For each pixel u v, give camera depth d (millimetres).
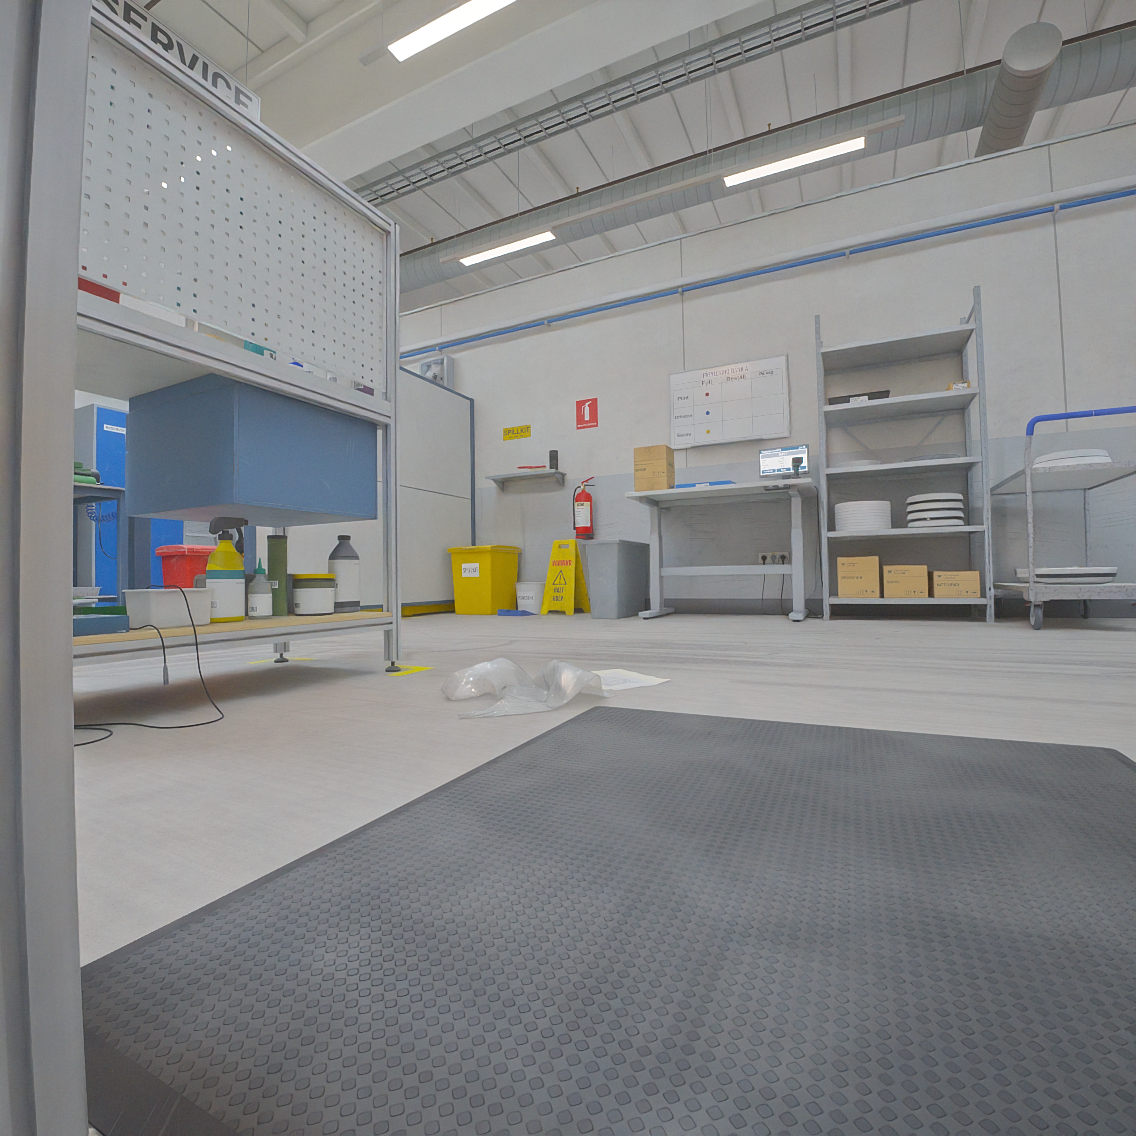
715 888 523
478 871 562
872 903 491
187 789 816
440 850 607
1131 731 1011
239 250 1441
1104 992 371
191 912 503
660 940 449
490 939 453
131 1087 316
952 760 861
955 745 935
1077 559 3437
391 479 1875
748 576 4311
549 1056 338
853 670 1744
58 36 230
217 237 1388
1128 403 3332
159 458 1590
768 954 428
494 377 5344
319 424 1681
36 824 221
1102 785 738
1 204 215
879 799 720
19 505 221
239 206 1441
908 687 1467
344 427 1766
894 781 781
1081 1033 338
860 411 3746
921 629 2940
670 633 2985
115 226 1184
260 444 1508
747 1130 287
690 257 4534
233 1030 358
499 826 665
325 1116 298
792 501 3800
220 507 1511
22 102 225
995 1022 351
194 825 693
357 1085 318
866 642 2440
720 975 406
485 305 5400
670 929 463
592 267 4913
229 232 1417
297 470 1610
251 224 1471
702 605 4461
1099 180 3392
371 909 497
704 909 490
